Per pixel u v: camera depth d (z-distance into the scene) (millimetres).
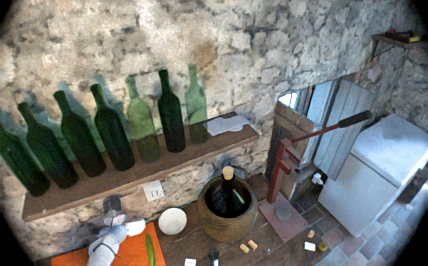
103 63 608
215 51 768
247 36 789
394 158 1384
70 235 895
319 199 1991
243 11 733
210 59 772
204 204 908
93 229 944
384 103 1896
